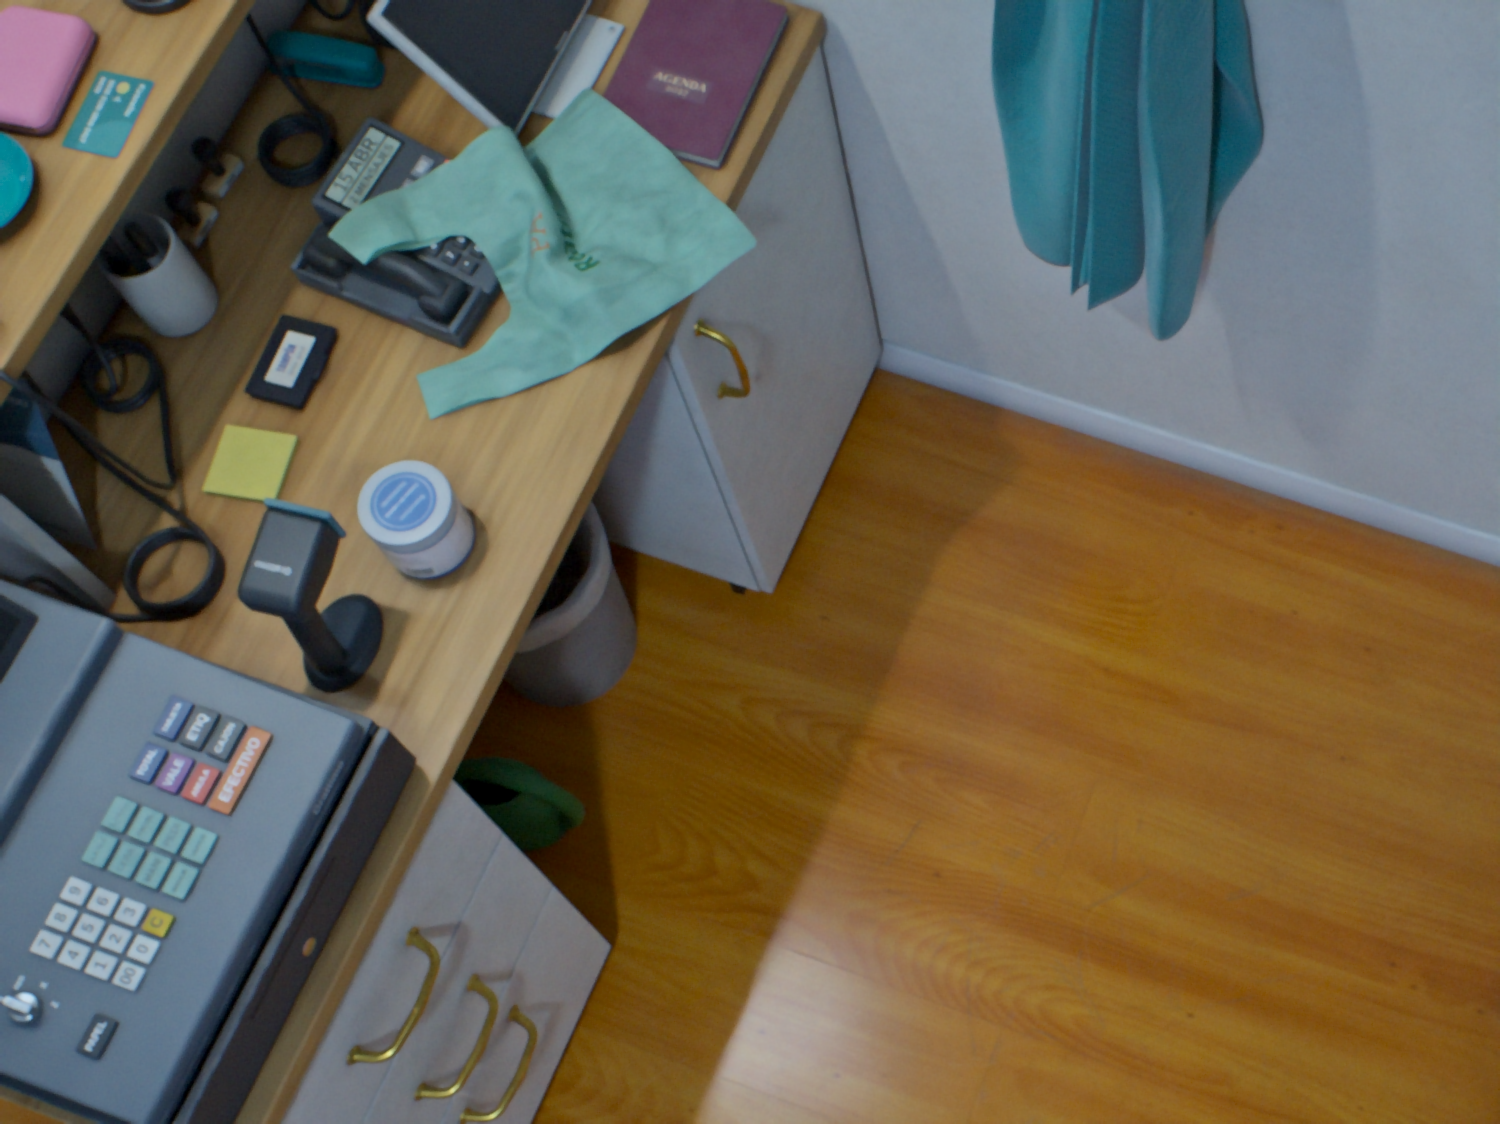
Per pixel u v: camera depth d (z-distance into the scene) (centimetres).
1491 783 257.1
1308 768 257.7
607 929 249.9
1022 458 273.5
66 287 161.2
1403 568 267.8
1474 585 267.0
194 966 159.3
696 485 233.7
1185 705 260.8
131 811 161.7
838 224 237.8
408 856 177.5
